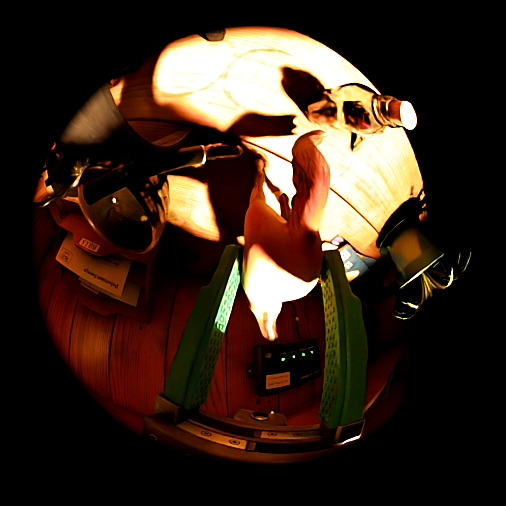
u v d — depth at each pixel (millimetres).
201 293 62
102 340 107
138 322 182
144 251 124
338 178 134
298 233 54
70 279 101
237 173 134
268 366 211
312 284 74
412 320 1270
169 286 266
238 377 198
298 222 54
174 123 80
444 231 989
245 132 98
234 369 209
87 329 93
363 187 139
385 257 297
